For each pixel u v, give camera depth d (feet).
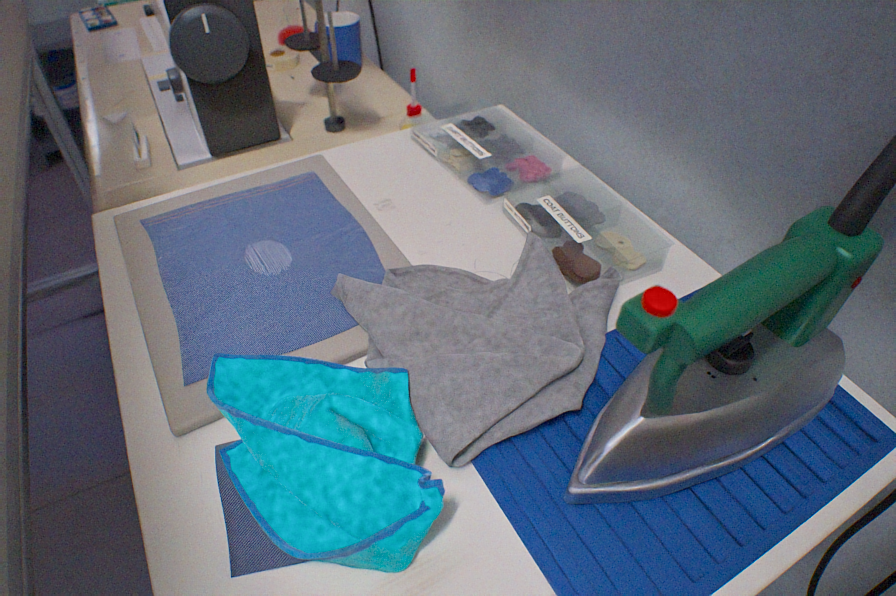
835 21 1.289
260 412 1.372
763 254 1.037
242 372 1.393
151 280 1.669
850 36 1.271
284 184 2.015
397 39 3.538
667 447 1.117
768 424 1.178
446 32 2.965
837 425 1.345
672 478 1.182
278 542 1.132
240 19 2.457
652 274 1.776
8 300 1.679
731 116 1.643
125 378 1.465
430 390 1.341
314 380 1.433
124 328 1.589
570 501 1.188
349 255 1.749
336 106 3.232
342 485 1.146
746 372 1.198
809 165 1.479
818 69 1.367
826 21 1.308
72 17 4.357
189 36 2.285
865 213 1.068
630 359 1.509
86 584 3.657
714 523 1.191
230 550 1.153
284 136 2.972
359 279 1.566
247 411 1.356
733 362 1.164
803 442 1.330
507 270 1.780
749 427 1.159
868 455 1.304
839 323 1.554
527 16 2.324
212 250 1.762
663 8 1.718
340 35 3.325
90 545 3.845
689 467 1.169
